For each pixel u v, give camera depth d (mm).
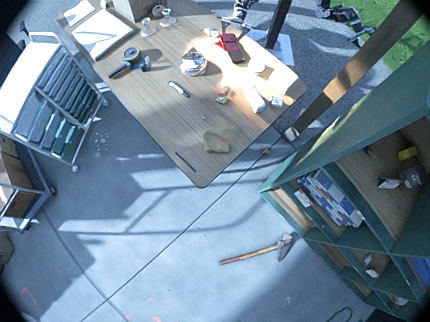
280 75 1019
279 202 1579
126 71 1048
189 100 1030
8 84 857
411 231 604
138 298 1460
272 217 1671
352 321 1483
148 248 1560
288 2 1000
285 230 1655
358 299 1538
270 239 1634
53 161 1638
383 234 653
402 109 335
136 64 1055
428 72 290
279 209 1569
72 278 1433
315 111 1271
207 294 1511
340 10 777
